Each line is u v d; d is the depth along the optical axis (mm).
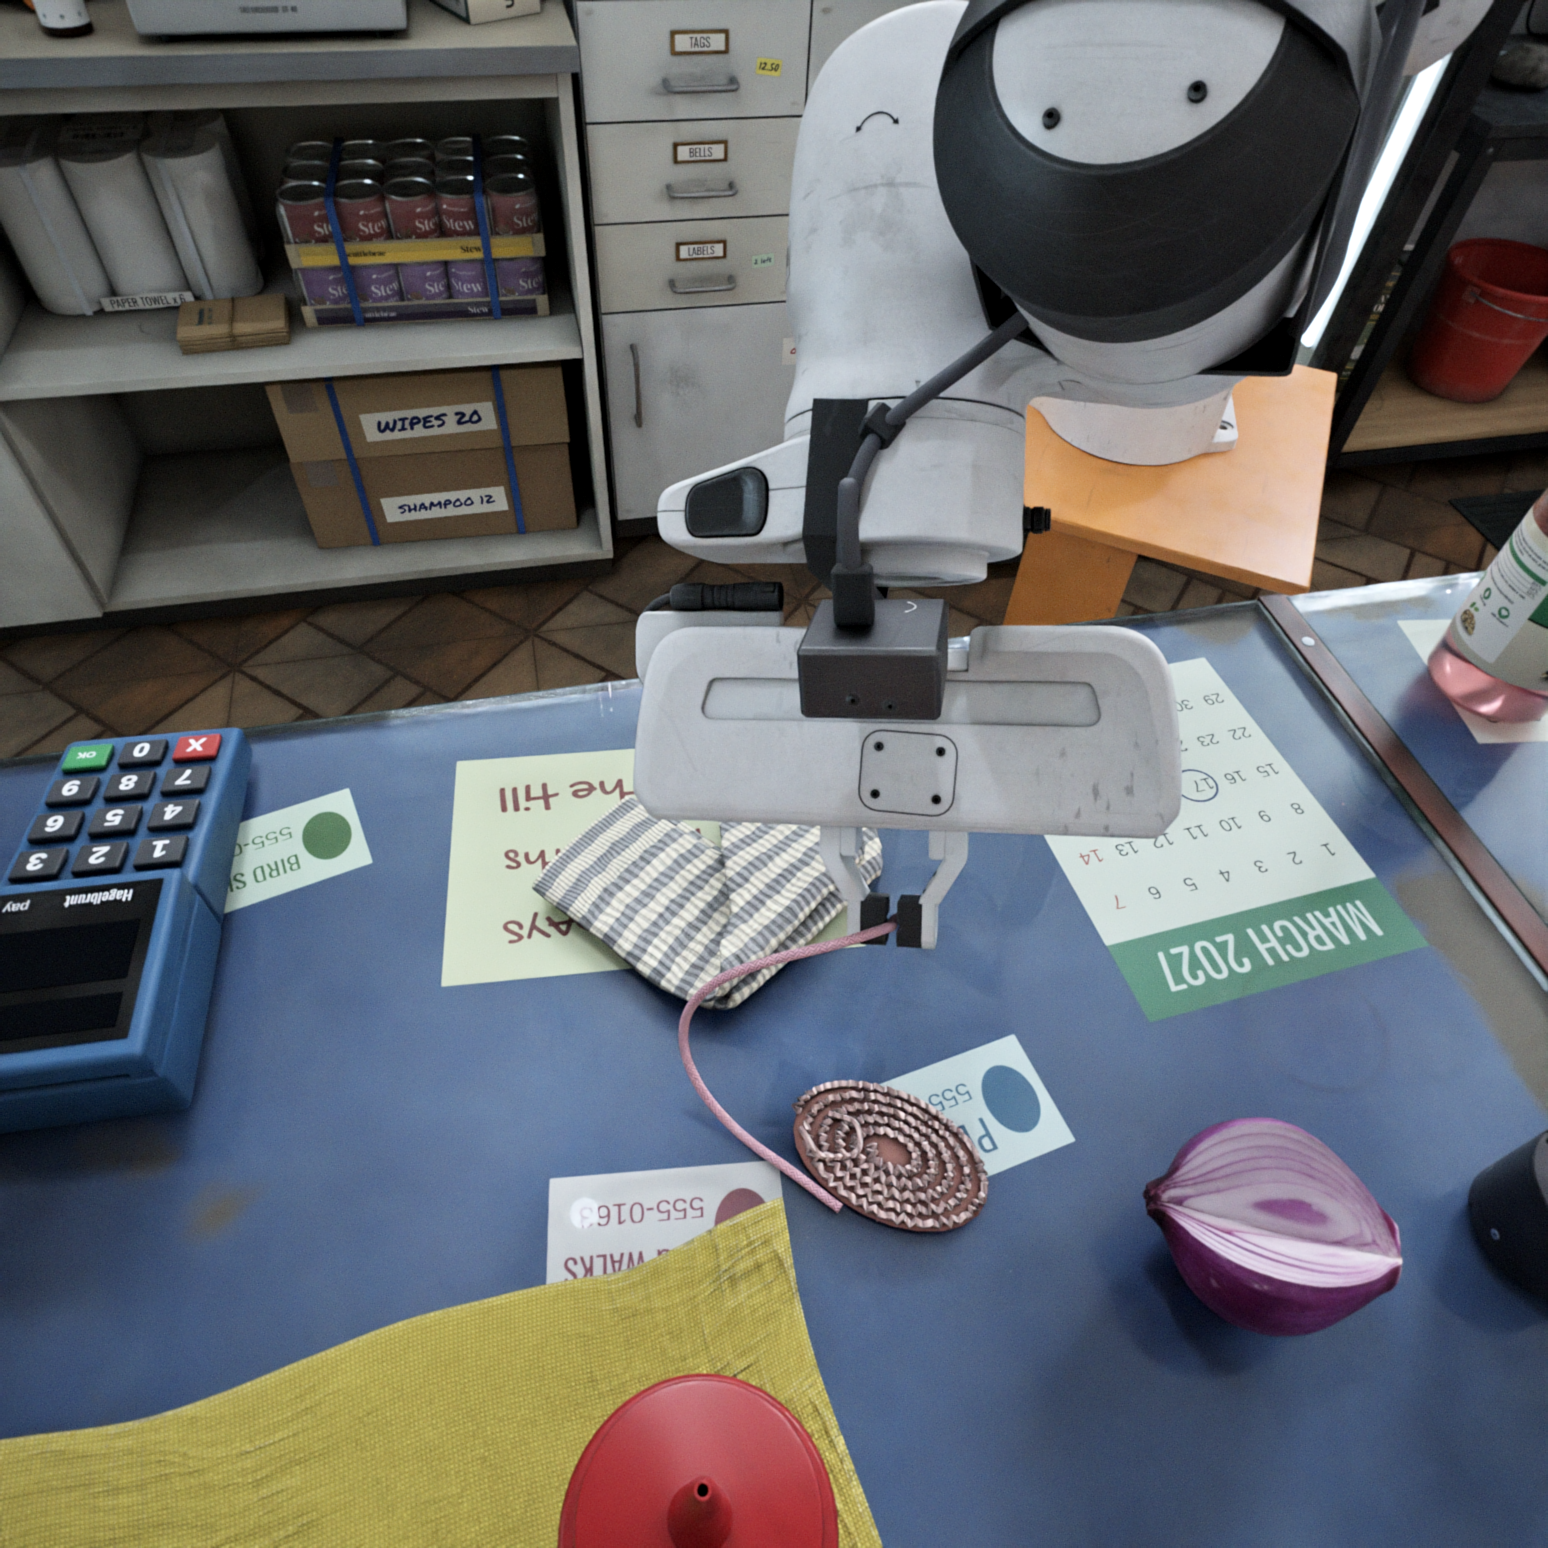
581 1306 379
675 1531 188
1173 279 256
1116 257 254
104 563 1800
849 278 352
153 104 1284
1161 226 247
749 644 393
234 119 1678
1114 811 370
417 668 1860
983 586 2066
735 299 1732
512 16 1347
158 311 1650
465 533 1934
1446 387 2301
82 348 1573
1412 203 1638
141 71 1223
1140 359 317
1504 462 2422
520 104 1748
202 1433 350
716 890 485
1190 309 270
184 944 428
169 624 1904
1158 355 313
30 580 1706
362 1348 368
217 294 1658
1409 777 560
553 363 1731
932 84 342
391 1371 364
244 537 1915
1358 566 2155
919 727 383
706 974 455
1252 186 241
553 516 1941
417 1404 358
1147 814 367
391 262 1584
